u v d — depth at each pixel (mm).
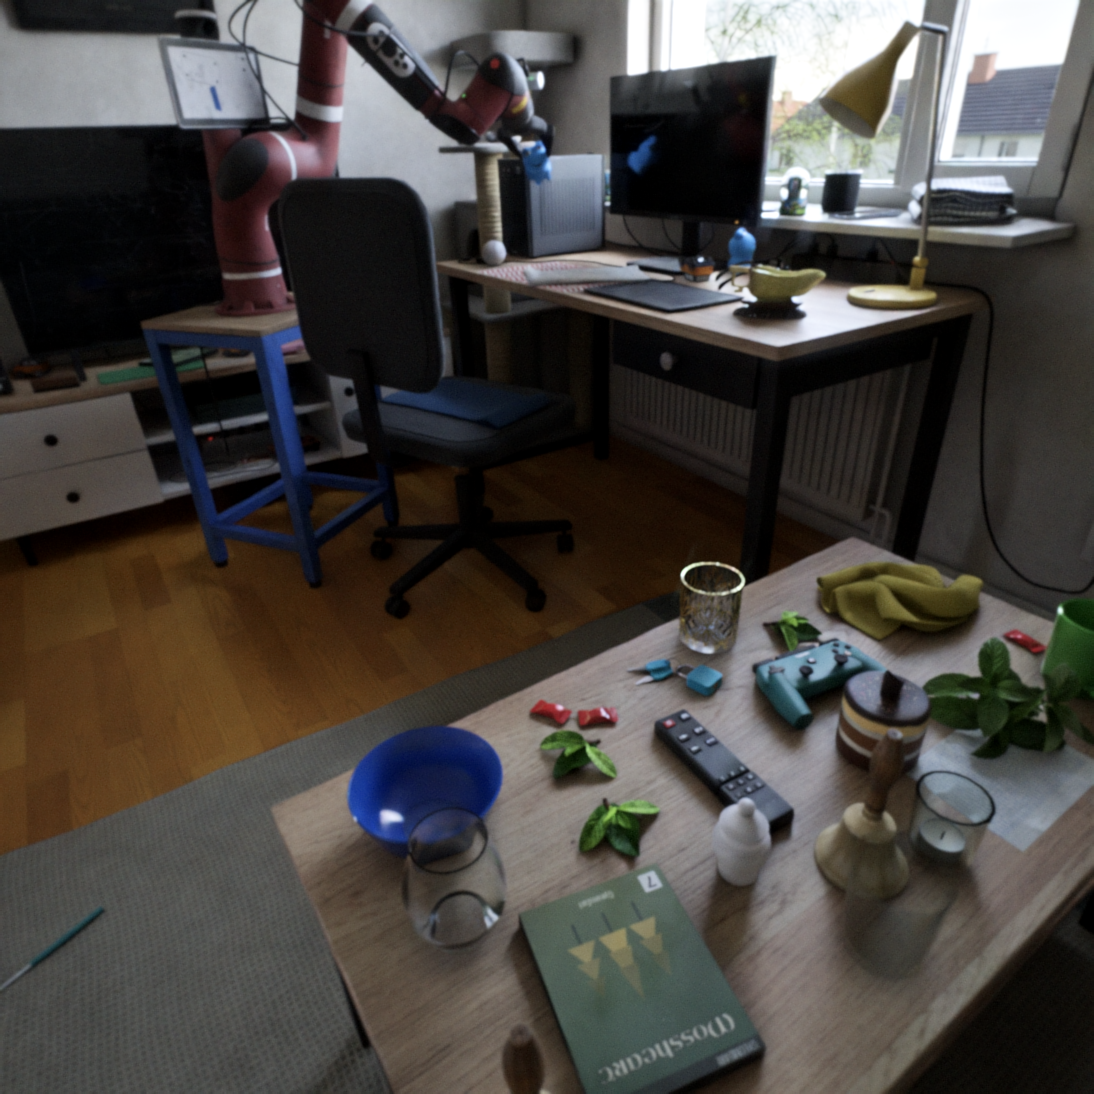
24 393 1981
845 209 1734
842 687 909
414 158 2605
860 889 659
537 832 735
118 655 1736
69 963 1071
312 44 1632
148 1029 987
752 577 1414
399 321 1430
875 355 1417
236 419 2263
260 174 1641
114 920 1129
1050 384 1530
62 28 1969
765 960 614
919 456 1609
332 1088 917
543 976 593
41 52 1981
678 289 1565
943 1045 799
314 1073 933
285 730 1492
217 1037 975
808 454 1991
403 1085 541
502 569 1864
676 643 1000
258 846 1240
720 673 917
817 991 590
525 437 1688
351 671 1652
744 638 1004
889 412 1785
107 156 1972
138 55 2092
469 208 2635
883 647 976
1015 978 1005
